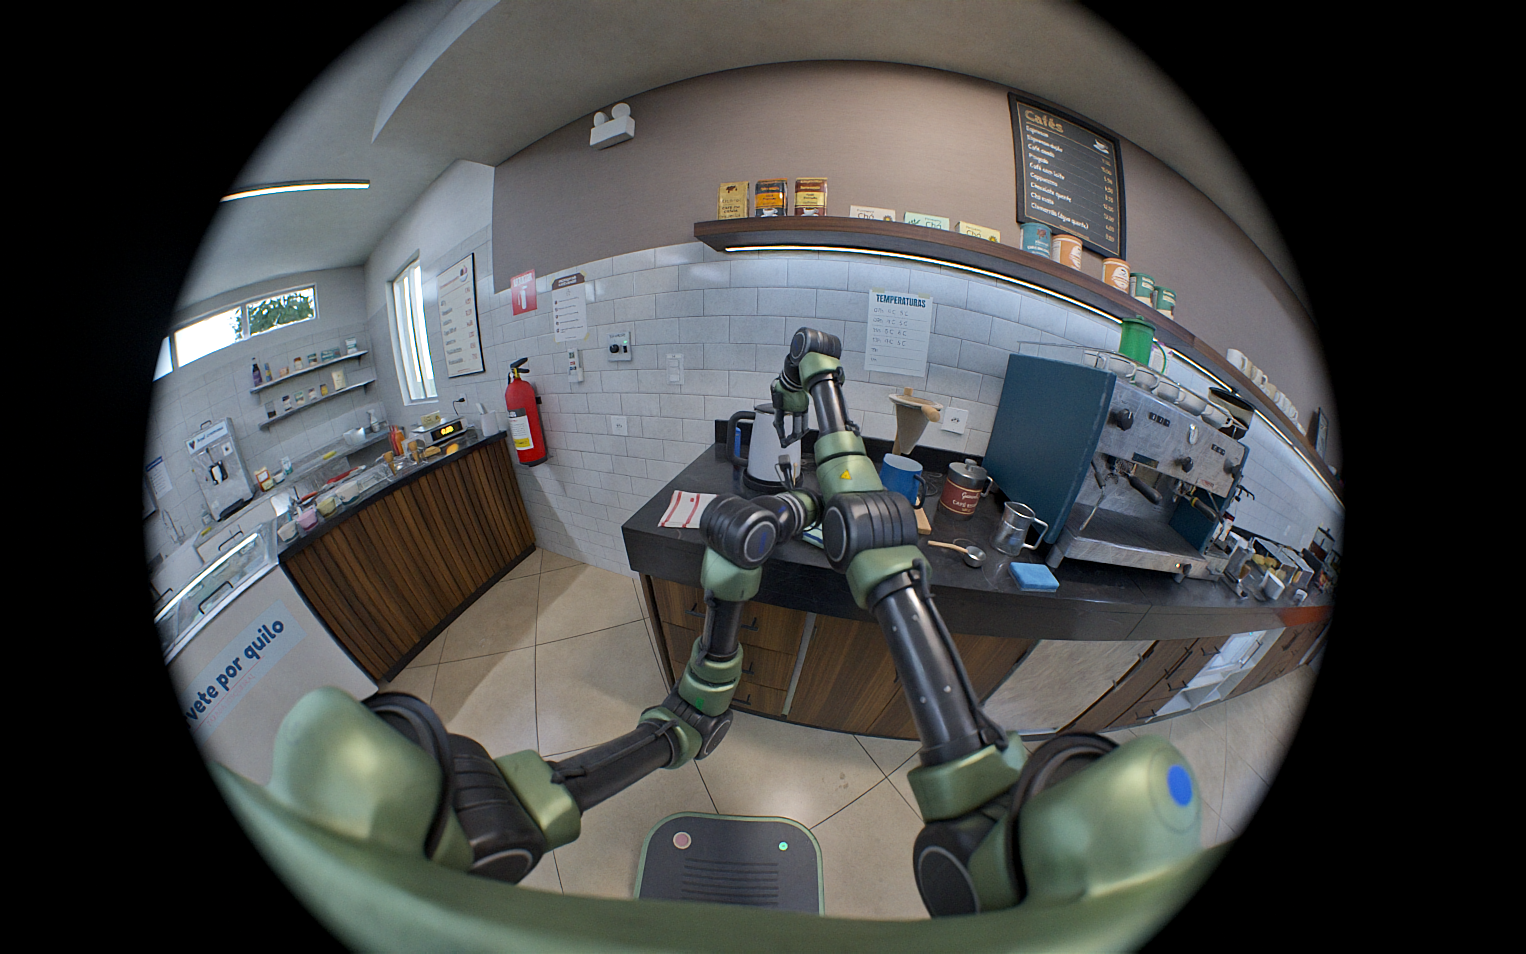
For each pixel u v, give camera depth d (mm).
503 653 1238
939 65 328
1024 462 667
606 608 1596
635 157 766
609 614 1560
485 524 1513
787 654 800
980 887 67
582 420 1392
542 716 1006
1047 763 104
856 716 880
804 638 780
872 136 576
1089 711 615
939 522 737
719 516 356
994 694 683
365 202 644
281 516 589
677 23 285
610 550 1765
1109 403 369
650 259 969
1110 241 434
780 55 439
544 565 1859
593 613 1555
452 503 1285
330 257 867
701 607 800
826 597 626
